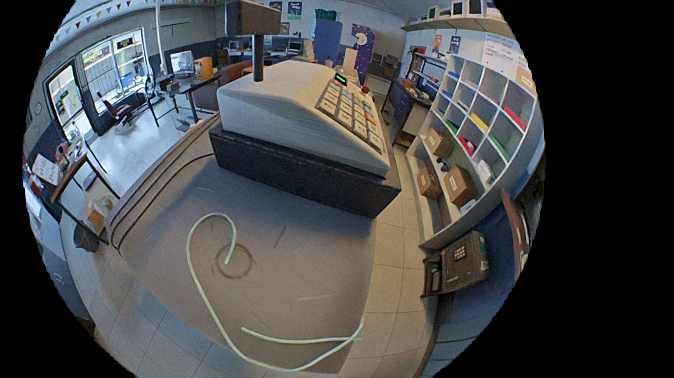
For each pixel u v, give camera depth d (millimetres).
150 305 526
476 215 512
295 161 247
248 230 253
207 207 277
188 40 3408
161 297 137
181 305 139
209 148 401
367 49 2797
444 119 1040
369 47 2743
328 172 235
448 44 977
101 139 1869
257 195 307
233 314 148
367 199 241
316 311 159
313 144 226
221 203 287
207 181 322
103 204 842
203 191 302
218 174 339
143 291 586
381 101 3550
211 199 291
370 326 568
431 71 1596
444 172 1060
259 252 227
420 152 1685
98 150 1623
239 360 394
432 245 903
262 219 271
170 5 2059
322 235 253
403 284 763
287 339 125
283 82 245
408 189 1479
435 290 578
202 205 279
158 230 224
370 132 223
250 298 171
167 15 2250
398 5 1650
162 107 2707
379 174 214
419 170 1577
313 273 205
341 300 169
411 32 2138
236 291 176
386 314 612
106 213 794
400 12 1988
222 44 4495
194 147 401
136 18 1501
